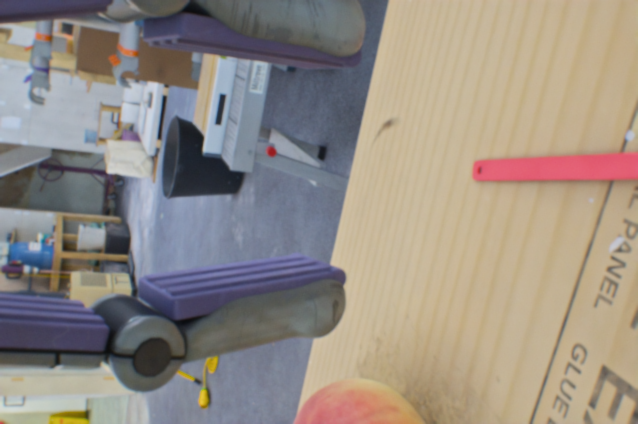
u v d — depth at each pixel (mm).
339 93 2384
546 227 285
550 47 293
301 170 1859
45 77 2295
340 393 332
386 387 346
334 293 121
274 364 2771
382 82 441
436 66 379
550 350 276
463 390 329
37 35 2137
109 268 7134
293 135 2800
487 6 339
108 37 2939
